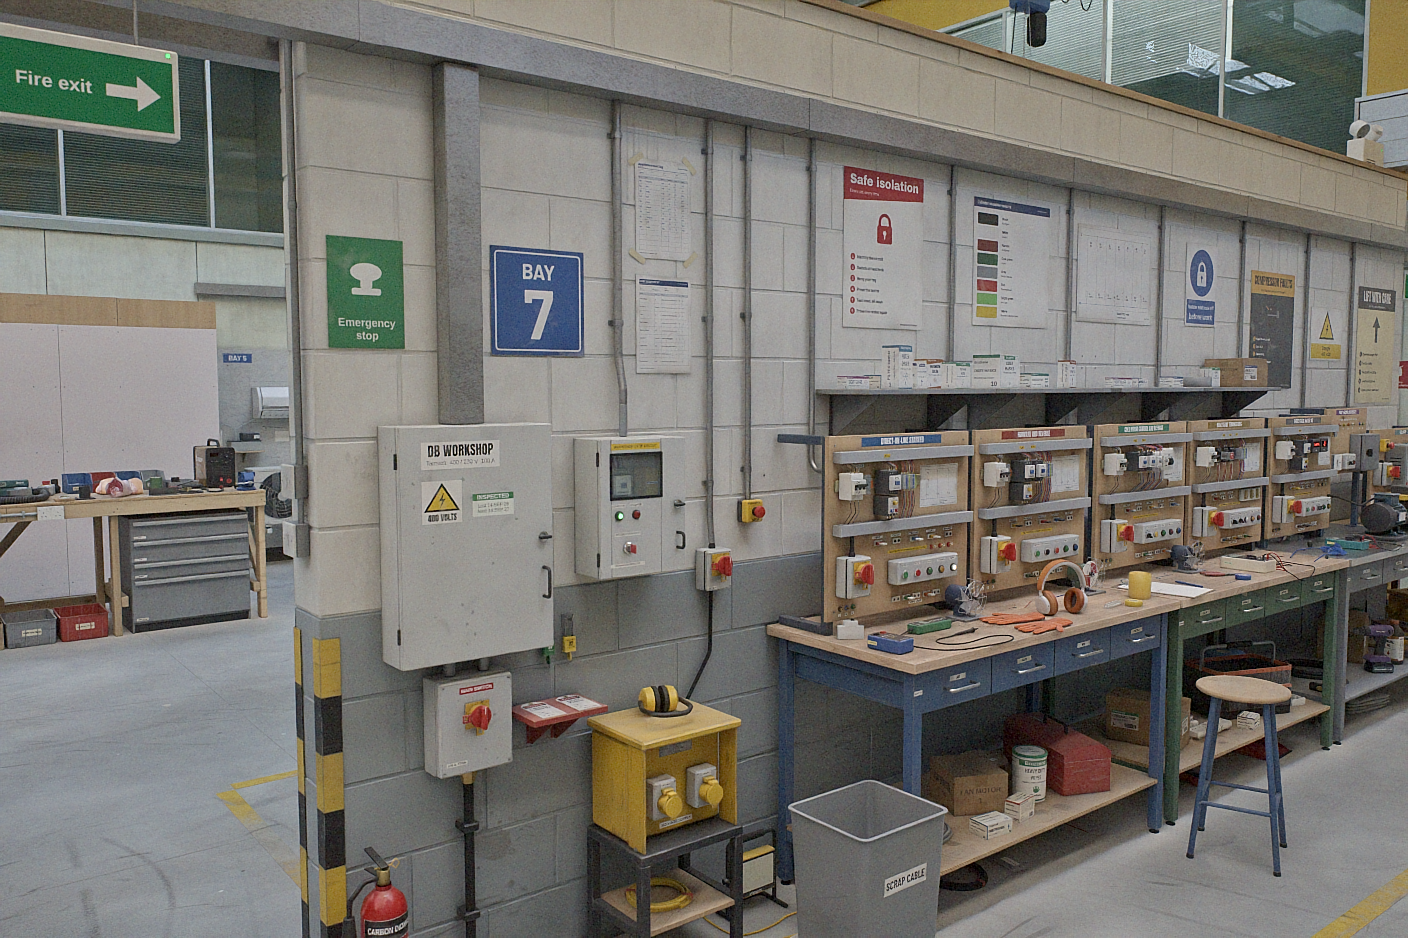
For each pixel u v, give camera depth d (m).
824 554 3.495
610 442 3.092
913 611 3.911
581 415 3.200
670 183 3.348
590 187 3.176
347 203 2.739
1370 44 8.001
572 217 3.144
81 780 4.726
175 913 3.536
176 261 9.888
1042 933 3.402
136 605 7.486
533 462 2.954
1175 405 5.224
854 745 4.006
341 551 2.779
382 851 2.892
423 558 2.772
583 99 3.145
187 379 9.251
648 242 3.310
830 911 2.982
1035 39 8.985
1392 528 5.707
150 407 9.086
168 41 2.647
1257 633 5.949
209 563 7.764
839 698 3.942
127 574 7.559
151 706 5.812
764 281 3.610
